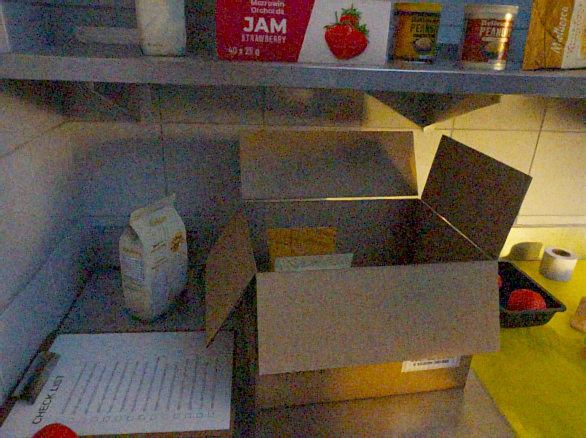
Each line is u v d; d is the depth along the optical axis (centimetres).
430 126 95.2
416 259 84.5
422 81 61.6
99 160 90.8
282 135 80.4
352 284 57.0
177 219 82.6
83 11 80.2
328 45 62.9
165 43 61.8
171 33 61.5
